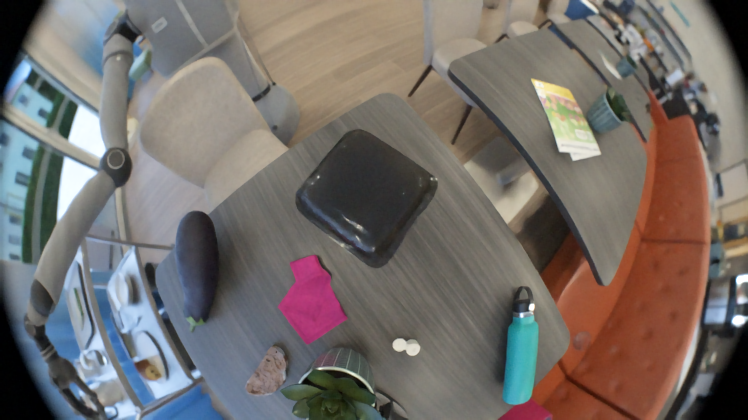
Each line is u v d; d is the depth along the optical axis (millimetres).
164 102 463
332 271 426
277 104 1181
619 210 460
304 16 1681
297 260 422
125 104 319
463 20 860
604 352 504
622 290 658
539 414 351
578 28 757
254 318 396
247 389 335
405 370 376
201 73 502
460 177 475
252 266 424
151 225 1168
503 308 406
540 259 1149
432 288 419
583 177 484
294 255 432
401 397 358
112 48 215
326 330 395
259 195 462
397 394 360
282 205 457
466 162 1293
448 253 436
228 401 330
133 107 1501
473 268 428
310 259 415
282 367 357
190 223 327
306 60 1498
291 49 1541
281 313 402
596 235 441
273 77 1460
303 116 1363
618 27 1075
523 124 517
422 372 374
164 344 537
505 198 1231
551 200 1242
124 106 314
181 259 310
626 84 660
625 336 455
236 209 454
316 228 446
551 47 637
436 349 387
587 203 464
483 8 1804
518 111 527
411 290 419
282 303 395
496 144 1318
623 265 690
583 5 1084
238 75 949
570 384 528
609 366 421
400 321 403
